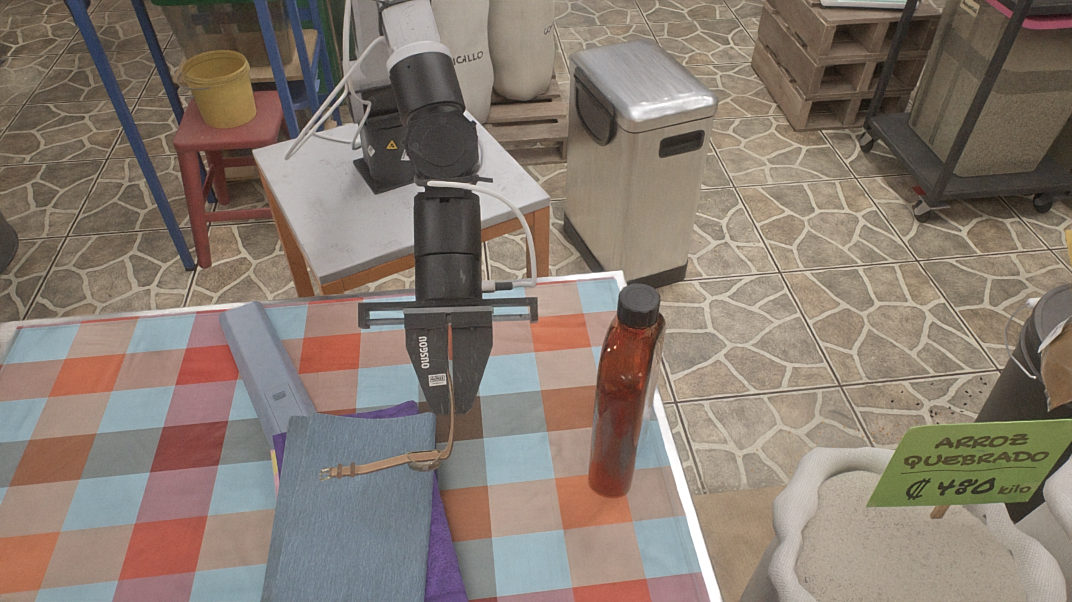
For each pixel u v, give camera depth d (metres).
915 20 2.706
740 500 1.589
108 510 0.660
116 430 0.722
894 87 2.803
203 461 0.697
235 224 2.463
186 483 0.680
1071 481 0.959
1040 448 0.847
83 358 0.789
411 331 0.614
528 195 1.010
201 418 0.732
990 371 2.010
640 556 0.630
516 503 0.666
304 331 0.817
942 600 0.849
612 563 0.625
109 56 3.327
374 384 0.764
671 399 1.940
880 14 2.604
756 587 0.982
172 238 2.202
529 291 0.864
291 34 2.501
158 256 2.346
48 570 0.620
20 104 3.022
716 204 2.546
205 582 0.613
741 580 1.462
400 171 1.010
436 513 0.639
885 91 2.796
